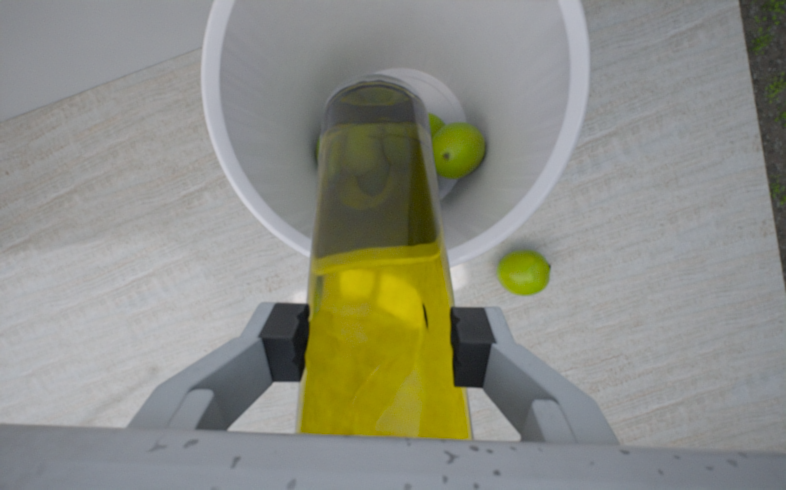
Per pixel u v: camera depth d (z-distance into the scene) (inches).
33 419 23.56
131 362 22.48
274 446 2.14
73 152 20.68
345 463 2.03
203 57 9.36
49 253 21.72
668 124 18.46
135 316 21.99
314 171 16.47
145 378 22.58
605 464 2.03
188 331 21.91
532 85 11.18
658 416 20.83
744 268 19.28
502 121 14.01
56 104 20.33
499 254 20.01
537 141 10.56
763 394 20.24
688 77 18.07
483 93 15.46
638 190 19.03
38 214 21.39
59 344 22.61
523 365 3.09
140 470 1.99
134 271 21.55
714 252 19.26
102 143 20.49
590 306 20.12
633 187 19.02
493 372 3.44
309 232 10.59
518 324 20.54
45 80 18.07
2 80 17.08
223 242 20.92
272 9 10.68
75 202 21.13
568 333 20.43
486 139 16.05
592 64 18.26
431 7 13.12
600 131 18.71
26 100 19.29
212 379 3.03
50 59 16.64
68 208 21.21
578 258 19.76
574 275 19.92
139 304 21.85
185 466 2.01
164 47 18.35
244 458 2.06
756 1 42.16
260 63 11.44
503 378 3.31
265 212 9.96
